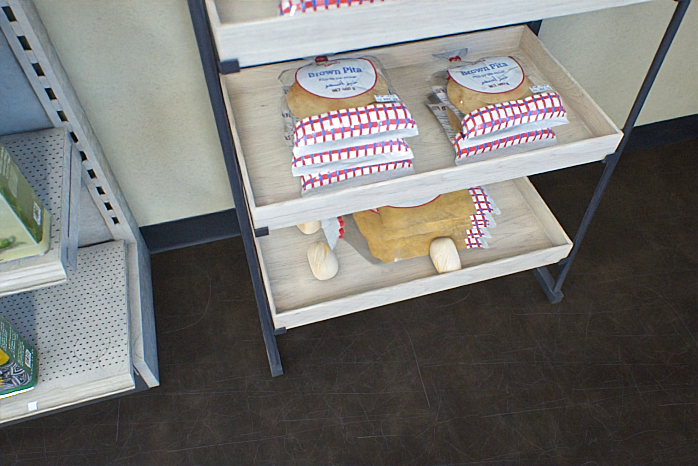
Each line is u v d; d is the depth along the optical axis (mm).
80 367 1118
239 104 1130
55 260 854
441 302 1397
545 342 1331
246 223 910
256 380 1262
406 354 1306
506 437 1188
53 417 1205
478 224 1241
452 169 948
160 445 1170
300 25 680
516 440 1184
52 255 860
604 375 1280
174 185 1336
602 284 1437
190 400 1231
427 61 1231
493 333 1344
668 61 1497
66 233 911
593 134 1081
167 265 1460
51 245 872
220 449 1165
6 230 803
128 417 1206
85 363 1123
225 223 1486
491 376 1274
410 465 1149
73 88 1073
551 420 1212
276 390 1247
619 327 1359
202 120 1214
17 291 851
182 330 1340
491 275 1240
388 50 1180
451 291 1418
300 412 1216
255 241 1239
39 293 1226
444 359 1299
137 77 1093
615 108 1586
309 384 1257
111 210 1245
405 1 696
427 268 1257
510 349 1318
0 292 851
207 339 1325
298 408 1222
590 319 1372
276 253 1279
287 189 983
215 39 711
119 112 1141
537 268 1431
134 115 1157
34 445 1168
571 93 1121
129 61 1063
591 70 1439
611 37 1370
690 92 1627
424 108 1129
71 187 997
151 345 1253
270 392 1244
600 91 1512
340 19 689
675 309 1393
